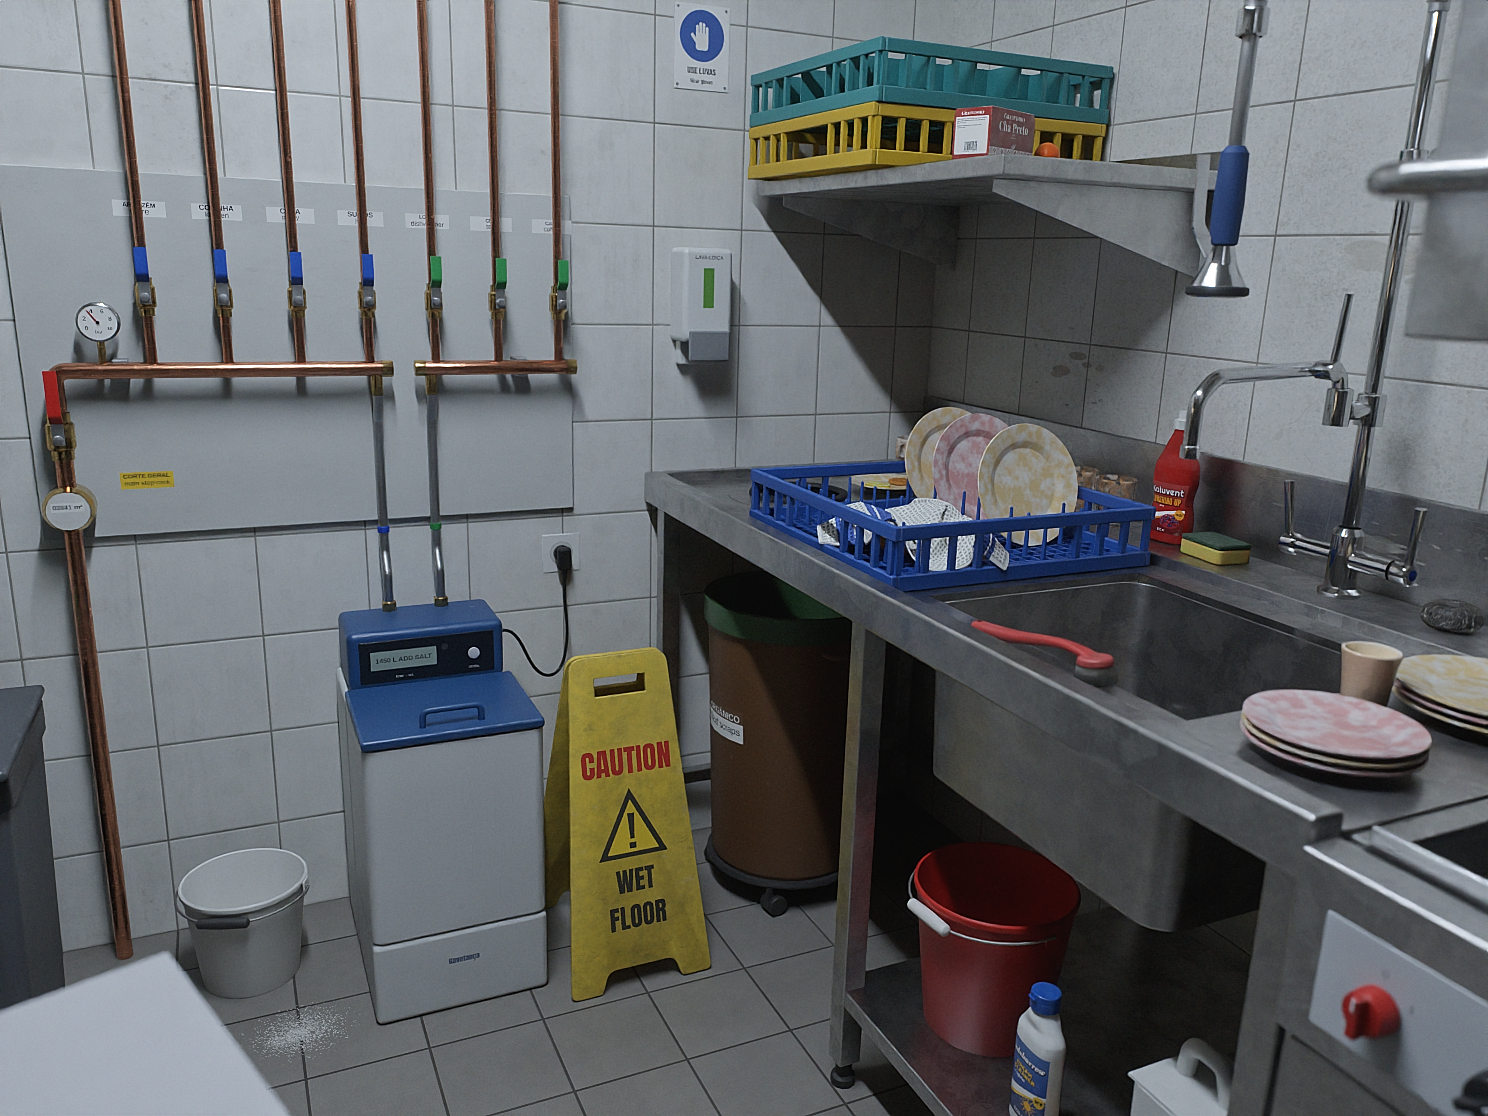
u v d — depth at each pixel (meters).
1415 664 1.318
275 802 2.304
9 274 1.892
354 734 1.972
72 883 2.178
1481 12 0.786
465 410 2.261
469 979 2.069
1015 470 1.938
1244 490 1.879
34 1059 0.687
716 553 2.590
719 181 2.380
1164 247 1.904
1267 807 1.015
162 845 2.231
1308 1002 0.968
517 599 2.416
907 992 1.853
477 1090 1.873
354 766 2.025
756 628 2.237
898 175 1.916
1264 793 1.018
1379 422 1.585
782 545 1.866
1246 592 1.711
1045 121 2.040
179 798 2.223
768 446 2.580
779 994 2.142
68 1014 0.728
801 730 2.292
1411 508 1.617
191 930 2.062
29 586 2.026
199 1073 0.680
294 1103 1.833
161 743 2.184
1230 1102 1.116
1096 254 2.169
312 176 2.057
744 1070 1.939
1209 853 1.299
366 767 1.896
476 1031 2.015
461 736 1.944
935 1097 1.622
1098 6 2.114
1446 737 1.204
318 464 2.169
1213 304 1.926
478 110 2.148
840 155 2.003
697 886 2.199
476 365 2.194
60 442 1.905
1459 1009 0.844
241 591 2.178
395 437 2.217
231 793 2.263
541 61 2.175
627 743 2.143
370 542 2.258
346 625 2.149
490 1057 1.951
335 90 2.040
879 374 2.657
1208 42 1.893
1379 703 1.226
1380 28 1.620
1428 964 0.865
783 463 2.607
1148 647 1.816
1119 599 1.822
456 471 2.283
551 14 2.104
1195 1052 1.336
